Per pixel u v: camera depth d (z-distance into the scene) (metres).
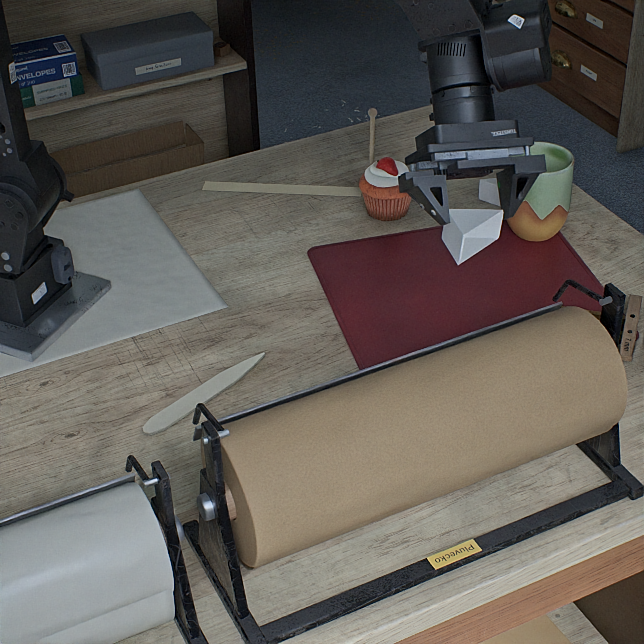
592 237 1.567
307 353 1.389
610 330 1.141
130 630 1.016
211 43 2.892
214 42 3.037
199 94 3.126
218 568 1.083
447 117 1.125
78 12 2.861
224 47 2.962
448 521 1.173
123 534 0.977
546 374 1.096
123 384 1.353
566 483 1.210
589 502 1.172
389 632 1.081
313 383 1.346
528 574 1.134
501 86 1.124
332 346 1.398
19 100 1.307
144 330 1.432
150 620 1.019
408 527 1.168
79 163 3.051
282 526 1.007
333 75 3.986
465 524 1.170
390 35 4.229
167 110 3.108
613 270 1.506
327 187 1.684
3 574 0.944
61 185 1.391
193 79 2.902
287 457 1.010
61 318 1.433
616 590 1.999
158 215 1.638
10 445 1.277
